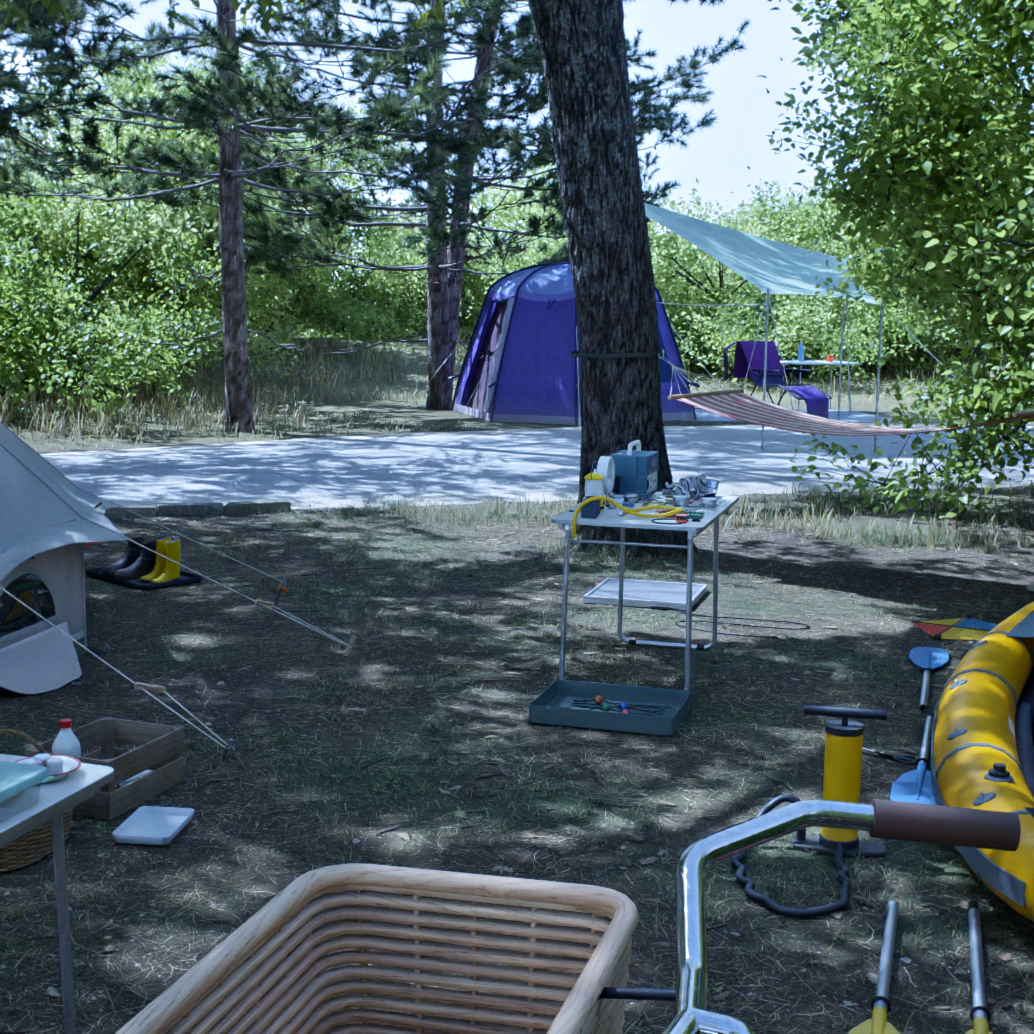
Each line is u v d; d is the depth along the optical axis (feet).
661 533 30.326
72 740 15.026
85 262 70.791
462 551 30.488
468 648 22.134
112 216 77.479
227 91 44.542
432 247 57.728
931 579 28.189
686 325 92.075
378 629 23.261
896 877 13.451
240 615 24.192
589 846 14.196
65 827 14.019
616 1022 3.731
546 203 59.547
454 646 22.261
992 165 34.597
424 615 23.956
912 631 23.717
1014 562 30.193
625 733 17.921
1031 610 20.508
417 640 22.556
